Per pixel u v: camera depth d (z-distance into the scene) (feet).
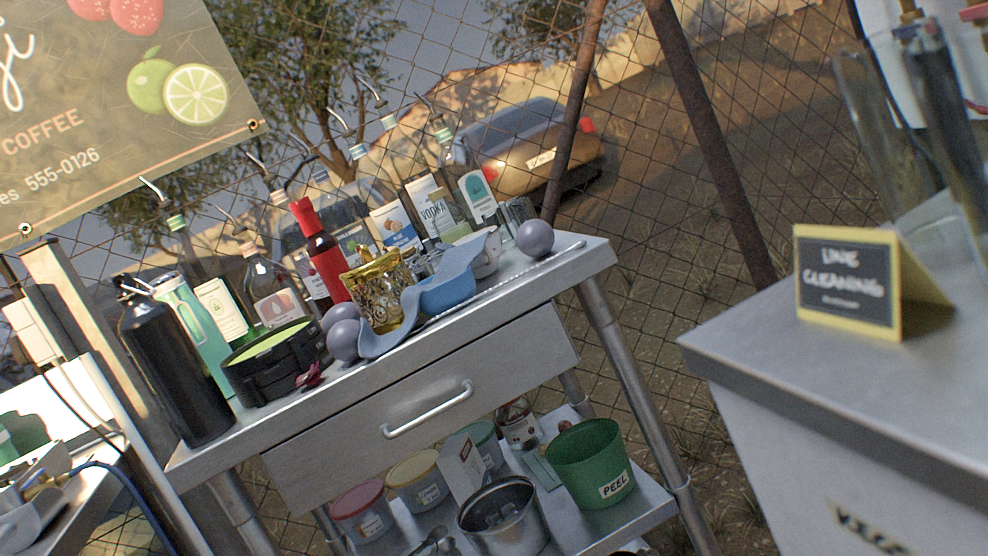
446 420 3.418
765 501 1.873
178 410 3.213
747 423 1.735
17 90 4.641
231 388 3.904
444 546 4.217
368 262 3.628
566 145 5.640
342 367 3.440
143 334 3.138
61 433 4.780
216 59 4.896
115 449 4.124
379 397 3.336
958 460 1.039
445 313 3.436
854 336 1.478
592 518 3.921
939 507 1.167
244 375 3.424
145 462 4.176
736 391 1.650
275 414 3.220
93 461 3.760
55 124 4.707
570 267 3.445
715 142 5.876
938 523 1.191
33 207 4.763
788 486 1.689
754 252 6.071
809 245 1.594
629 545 5.206
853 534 1.492
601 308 3.584
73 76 4.693
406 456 3.395
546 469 4.616
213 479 3.255
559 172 5.653
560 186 5.675
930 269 1.600
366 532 4.743
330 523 4.994
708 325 1.848
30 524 3.215
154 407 4.333
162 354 3.166
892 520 1.324
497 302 3.385
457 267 3.672
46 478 3.715
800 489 1.634
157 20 4.777
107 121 4.774
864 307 1.455
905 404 1.203
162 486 4.208
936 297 1.428
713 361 1.691
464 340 3.371
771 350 1.578
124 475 3.808
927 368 1.268
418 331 3.398
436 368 3.380
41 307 3.956
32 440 4.746
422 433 3.399
